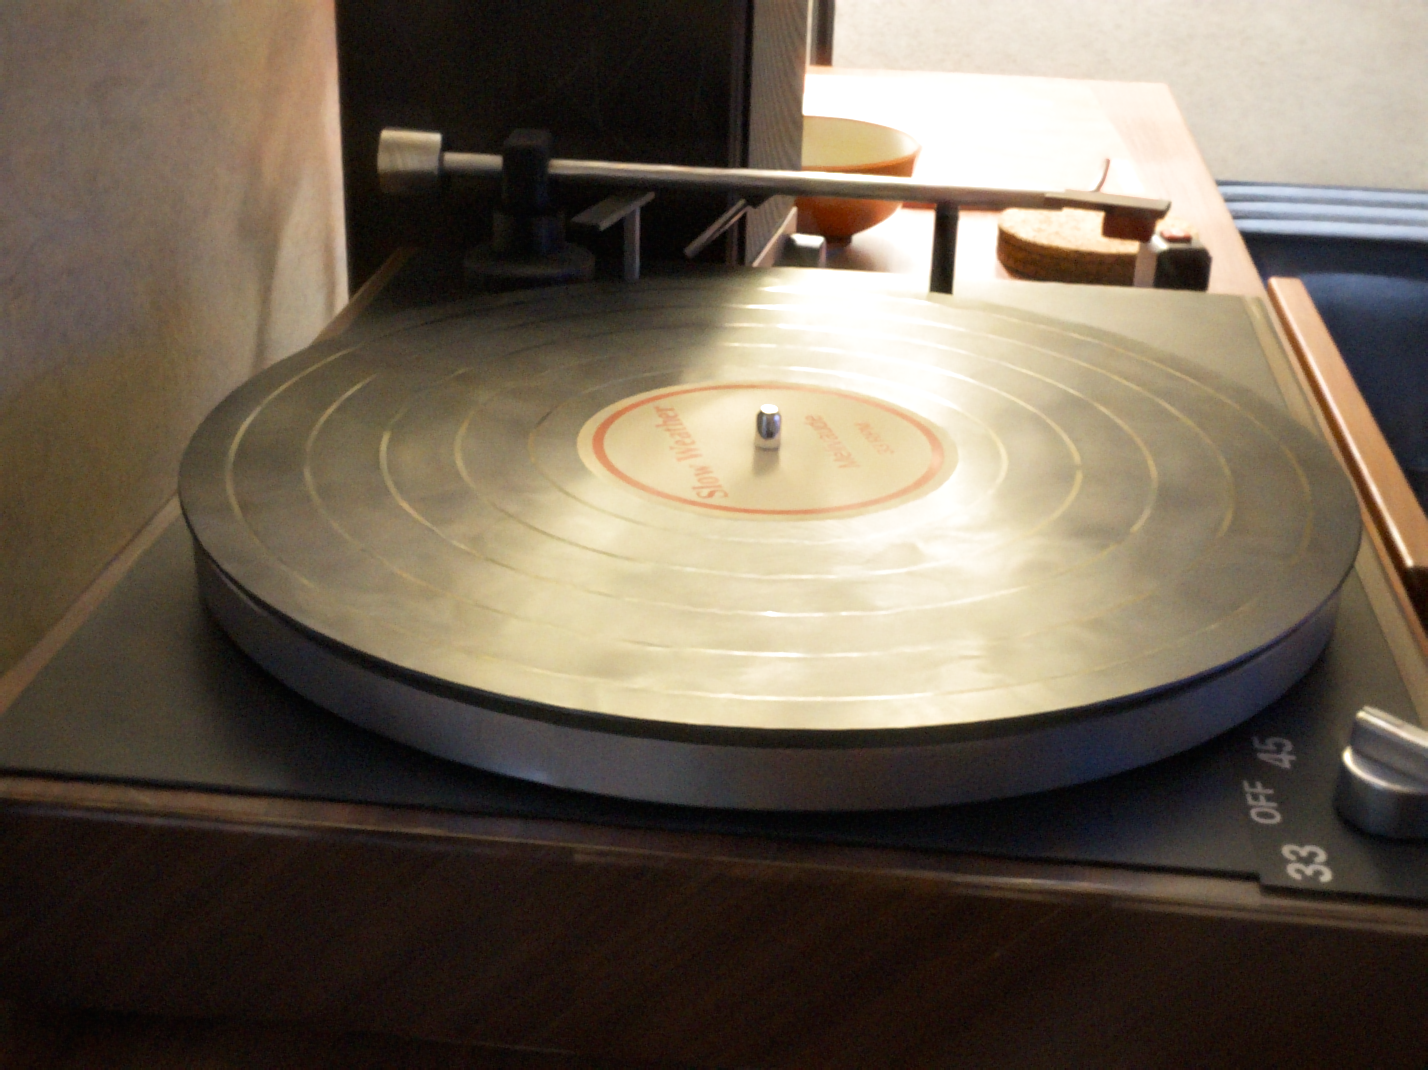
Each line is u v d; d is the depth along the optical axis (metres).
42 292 0.655
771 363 0.590
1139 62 1.840
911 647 0.427
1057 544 0.477
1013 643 0.430
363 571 0.454
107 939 0.420
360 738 0.432
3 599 0.642
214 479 0.500
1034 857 0.398
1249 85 1.837
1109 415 0.558
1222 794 0.420
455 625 0.430
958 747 0.403
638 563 0.461
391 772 0.420
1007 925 0.393
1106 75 1.848
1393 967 0.387
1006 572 0.462
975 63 1.857
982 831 0.405
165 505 0.547
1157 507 0.499
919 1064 0.409
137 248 0.732
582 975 0.410
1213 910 0.387
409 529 0.475
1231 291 0.979
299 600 0.439
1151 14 1.821
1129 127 1.304
